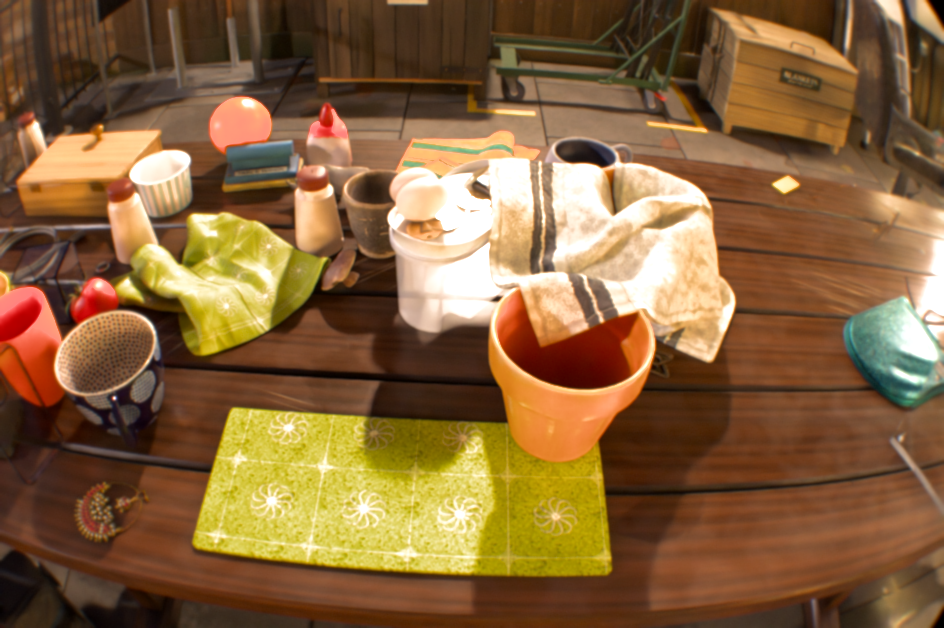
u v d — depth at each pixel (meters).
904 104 2.763
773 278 0.830
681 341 0.731
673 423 0.650
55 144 0.959
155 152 0.960
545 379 0.660
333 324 0.747
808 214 0.960
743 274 0.833
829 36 2.975
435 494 0.584
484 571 0.528
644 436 0.638
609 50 3.161
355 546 0.543
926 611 1.039
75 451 0.607
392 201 0.844
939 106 2.909
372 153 1.036
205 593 0.506
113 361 0.653
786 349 0.729
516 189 0.710
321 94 2.940
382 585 0.520
